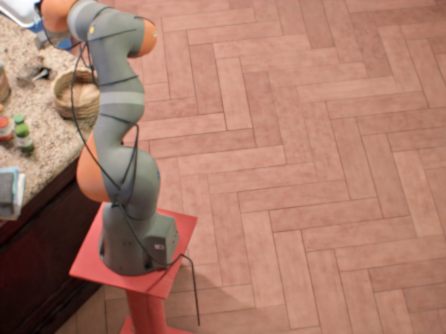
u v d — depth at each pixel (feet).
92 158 9.379
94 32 9.389
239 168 14.976
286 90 16.005
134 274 10.213
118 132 9.431
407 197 14.505
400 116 15.559
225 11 17.314
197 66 16.434
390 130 15.373
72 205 12.212
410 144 15.173
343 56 16.481
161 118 15.697
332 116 15.603
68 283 12.979
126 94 9.413
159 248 10.080
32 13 15.624
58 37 10.890
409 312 13.223
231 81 16.179
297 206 14.471
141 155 9.436
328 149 15.162
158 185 9.559
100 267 10.311
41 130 11.514
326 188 14.670
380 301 13.359
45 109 11.734
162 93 16.056
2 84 11.726
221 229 14.249
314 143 15.250
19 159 11.234
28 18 15.627
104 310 13.417
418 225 14.166
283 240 14.086
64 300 13.136
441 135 15.273
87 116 11.603
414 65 16.297
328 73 16.229
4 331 12.247
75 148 11.325
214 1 17.501
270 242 14.071
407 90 15.926
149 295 10.103
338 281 13.599
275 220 14.320
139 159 9.389
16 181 10.841
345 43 16.686
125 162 9.328
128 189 9.348
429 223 14.181
